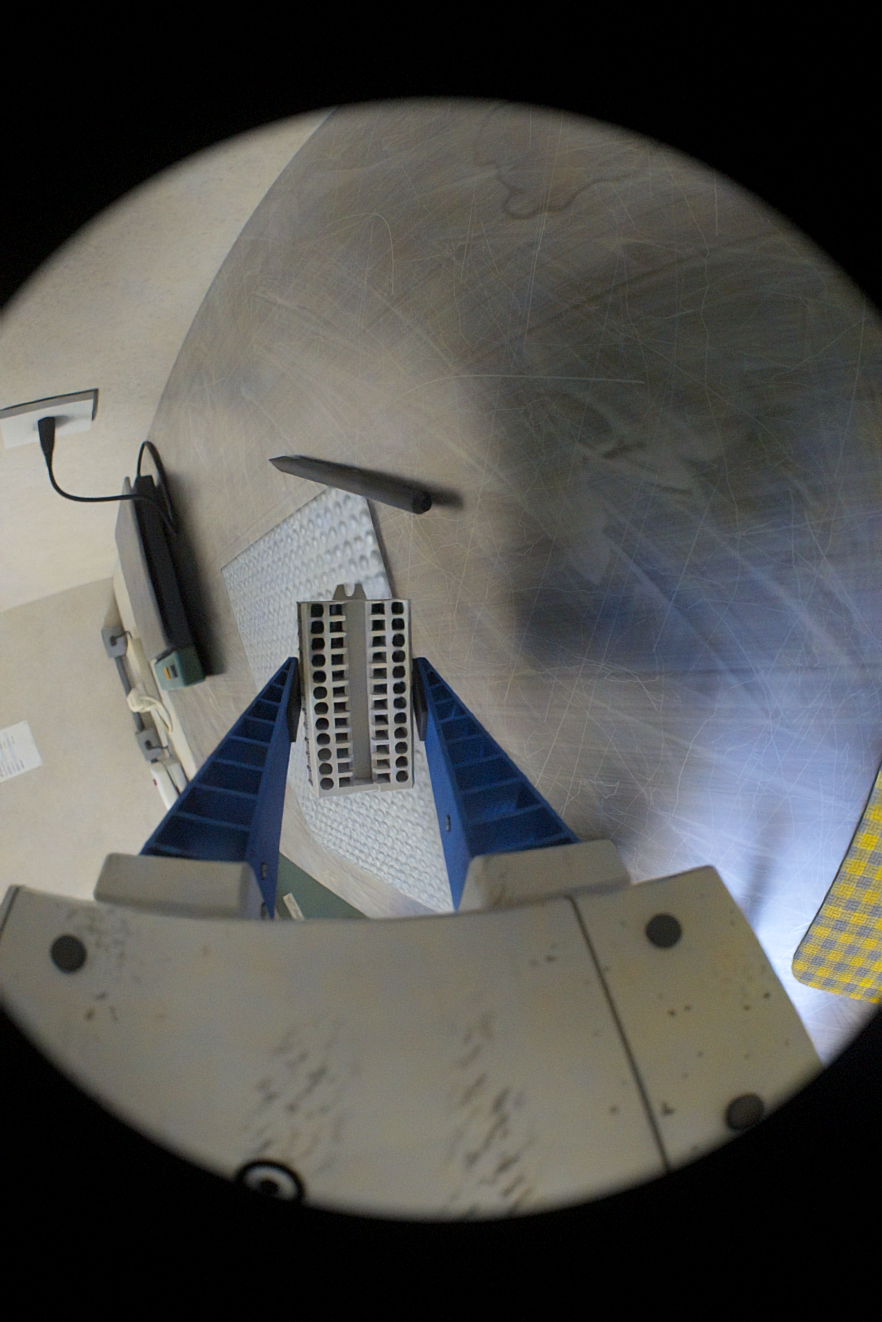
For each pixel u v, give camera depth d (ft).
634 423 0.385
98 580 4.030
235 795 0.311
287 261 0.648
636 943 0.188
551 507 0.483
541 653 0.557
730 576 0.369
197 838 0.293
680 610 0.416
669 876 0.226
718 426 0.330
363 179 0.463
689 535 0.386
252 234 0.697
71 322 0.773
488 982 0.171
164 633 1.634
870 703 0.296
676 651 0.432
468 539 0.582
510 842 0.341
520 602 0.556
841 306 0.200
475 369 0.484
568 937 0.192
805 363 0.250
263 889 0.281
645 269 0.308
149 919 0.171
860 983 0.308
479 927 0.196
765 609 0.353
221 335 0.905
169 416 1.333
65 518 2.130
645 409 0.371
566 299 0.376
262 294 0.735
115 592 4.005
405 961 0.177
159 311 0.943
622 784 0.527
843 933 0.331
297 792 1.389
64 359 0.907
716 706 0.415
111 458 1.735
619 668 0.486
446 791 0.364
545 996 0.165
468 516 0.570
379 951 0.180
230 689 1.577
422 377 0.543
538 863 0.267
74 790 3.743
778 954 0.407
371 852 1.128
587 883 0.255
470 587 0.606
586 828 0.589
